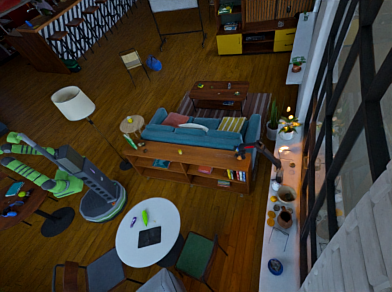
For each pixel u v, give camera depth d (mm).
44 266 3287
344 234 558
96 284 2537
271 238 2141
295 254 2036
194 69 5753
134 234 2487
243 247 2890
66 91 3085
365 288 432
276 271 1913
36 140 5039
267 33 5447
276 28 5007
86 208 3402
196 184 3488
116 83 5997
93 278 2580
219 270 2789
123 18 8600
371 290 426
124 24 8267
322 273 752
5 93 6448
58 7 6581
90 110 3058
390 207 361
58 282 3118
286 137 2787
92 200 3469
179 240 3075
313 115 2185
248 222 3064
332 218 1128
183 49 6490
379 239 387
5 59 7584
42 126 5321
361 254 457
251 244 2894
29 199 3083
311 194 1767
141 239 2428
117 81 6050
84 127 5060
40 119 5502
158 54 6578
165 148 3228
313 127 2166
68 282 2379
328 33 2095
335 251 612
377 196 411
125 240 2468
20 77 6905
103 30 8002
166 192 3604
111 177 4023
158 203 2661
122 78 6103
